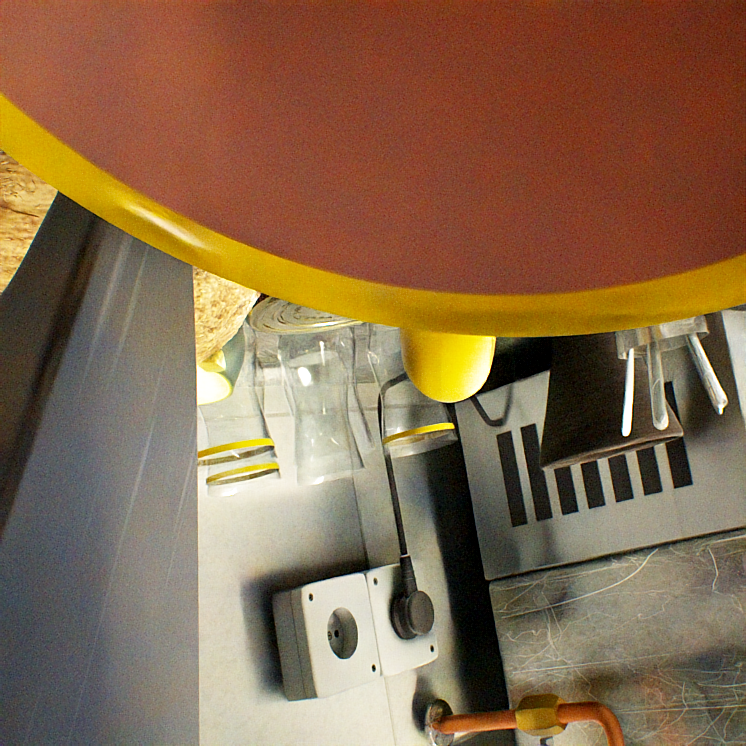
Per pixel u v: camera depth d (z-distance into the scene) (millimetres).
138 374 99
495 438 1102
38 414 81
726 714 939
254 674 949
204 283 294
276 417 1032
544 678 1062
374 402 1139
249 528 979
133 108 92
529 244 93
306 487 1041
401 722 1070
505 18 104
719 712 943
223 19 99
